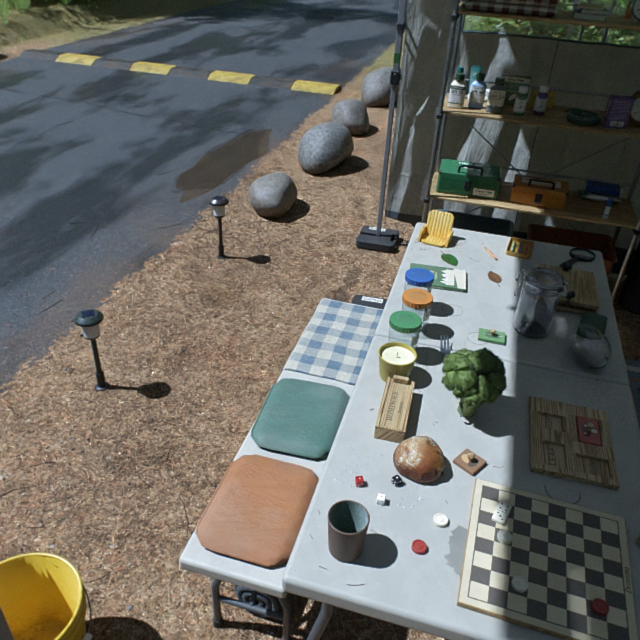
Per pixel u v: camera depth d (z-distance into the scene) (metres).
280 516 1.464
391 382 1.421
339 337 2.131
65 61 7.319
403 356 1.469
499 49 3.049
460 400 1.370
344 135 4.628
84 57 7.349
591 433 1.339
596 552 1.089
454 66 3.001
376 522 1.134
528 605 0.999
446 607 1.001
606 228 3.342
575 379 1.518
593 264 2.035
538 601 1.005
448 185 3.026
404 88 3.247
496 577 1.038
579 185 3.256
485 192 2.999
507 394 1.457
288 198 3.918
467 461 1.259
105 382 2.501
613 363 1.580
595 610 0.991
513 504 1.170
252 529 1.430
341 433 1.322
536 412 1.389
